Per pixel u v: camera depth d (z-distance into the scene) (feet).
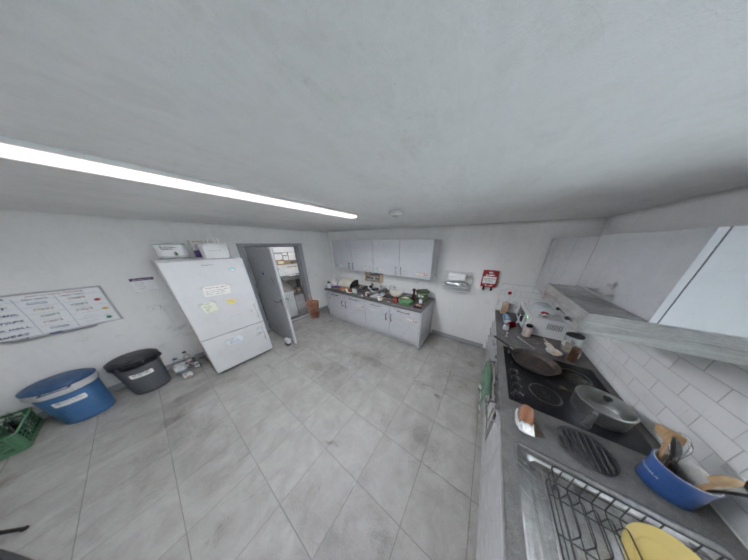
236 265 6.060
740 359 1.605
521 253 6.076
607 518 1.603
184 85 0.806
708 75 0.752
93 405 4.788
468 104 0.913
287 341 8.042
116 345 5.519
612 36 0.611
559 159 1.508
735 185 2.168
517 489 1.923
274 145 1.302
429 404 5.220
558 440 2.403
